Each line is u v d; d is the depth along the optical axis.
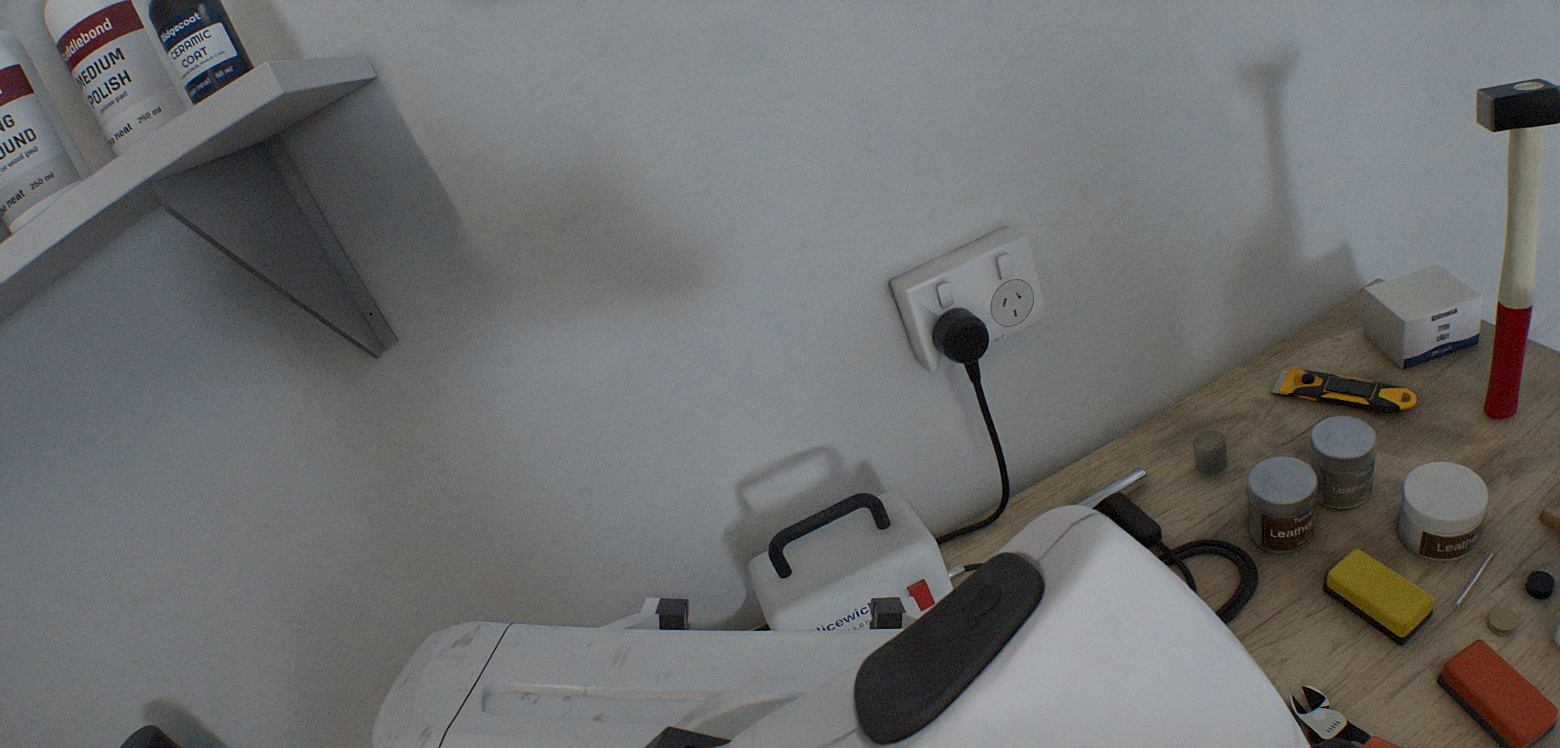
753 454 0.690
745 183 0.596
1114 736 0.087
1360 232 0.800
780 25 0.555
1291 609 0.527
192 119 0.306
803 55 0.568
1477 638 0.430
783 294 0.640
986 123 0.627
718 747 0.111
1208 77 0.666
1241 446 0.691
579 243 0.580
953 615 0.104
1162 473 0.707
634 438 0.654
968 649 0.094
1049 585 0.093
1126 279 0.727
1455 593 0.466
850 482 0.730
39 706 0.588
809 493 0.722
